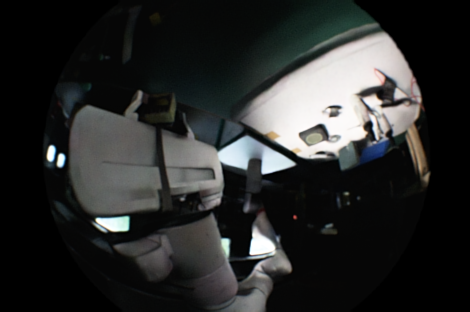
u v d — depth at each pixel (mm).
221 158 850
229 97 346
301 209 3065
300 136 383
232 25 154
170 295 734
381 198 2341
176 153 117
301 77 207
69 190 1295
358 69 133
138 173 73
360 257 1775
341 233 3959
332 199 4882
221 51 215
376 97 154
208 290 61
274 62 227
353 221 3646
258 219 529
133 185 66
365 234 2504
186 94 341
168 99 116
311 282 1608
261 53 211
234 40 188
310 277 1763
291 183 3046
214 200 174
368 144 349
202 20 139
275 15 118
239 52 216
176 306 774
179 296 790
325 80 203
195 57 229
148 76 263
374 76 117
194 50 210
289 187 3028
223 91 327
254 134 616
